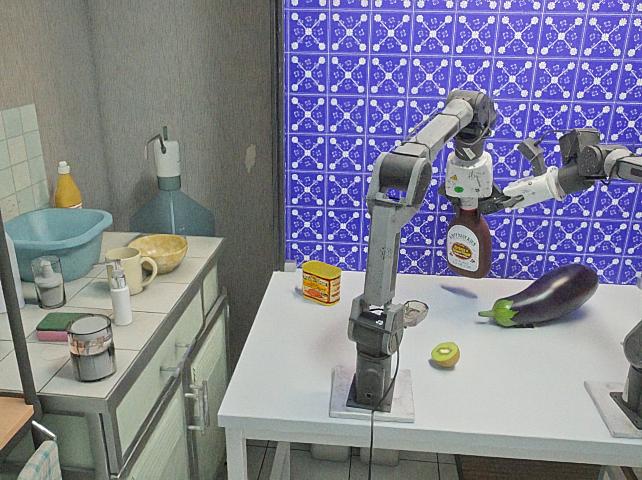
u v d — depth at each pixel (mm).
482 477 1928
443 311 1393
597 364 1189
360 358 1032
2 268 876
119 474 1065
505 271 1565
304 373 1143
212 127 1948
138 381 1130
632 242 1505
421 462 1997
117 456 1049
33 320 1230
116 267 1177
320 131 1472
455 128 1066
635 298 1474
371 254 976
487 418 1023
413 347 1239
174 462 1383
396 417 1006
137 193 2065
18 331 917
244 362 1176
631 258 1521
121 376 1049
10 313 903
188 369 1432
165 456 1307
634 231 1494
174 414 1350
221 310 1712
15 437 924
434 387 1106
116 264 1174
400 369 1139
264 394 1078
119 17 1852
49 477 948
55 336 1147
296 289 1492
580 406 1059
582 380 1136
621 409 1032
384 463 1972
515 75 1383
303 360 1186
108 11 1849
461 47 1371
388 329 984
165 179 1793
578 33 1338
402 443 1022
